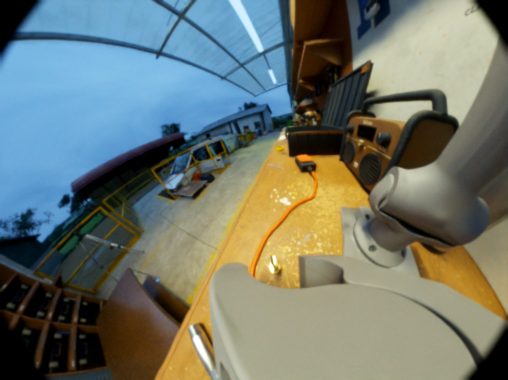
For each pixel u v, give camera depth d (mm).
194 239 1140
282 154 548
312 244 146
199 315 76
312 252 135
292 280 109
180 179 2665
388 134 95
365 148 179
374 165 148
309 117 683
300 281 74
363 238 102
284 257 142
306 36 314
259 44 978
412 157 67
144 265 794
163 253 973
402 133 65
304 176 321
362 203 170
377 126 122
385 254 67
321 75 573
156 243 1129
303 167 327
